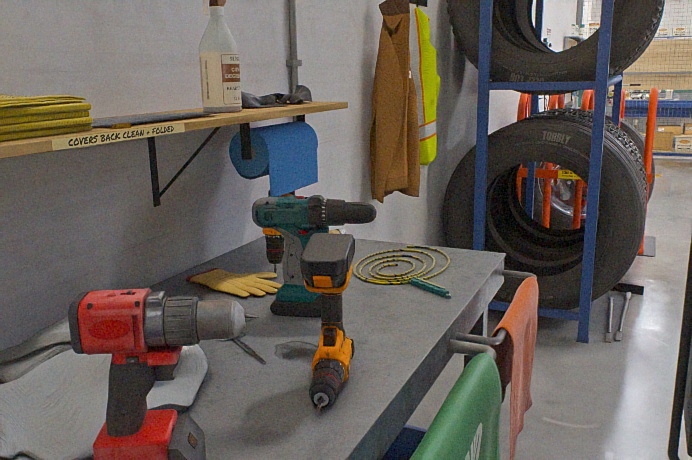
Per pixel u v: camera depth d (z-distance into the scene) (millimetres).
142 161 1490
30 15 1193
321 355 1009
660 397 2791
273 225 1297
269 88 1957
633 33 3024
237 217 1860
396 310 1349
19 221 1208
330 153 2372
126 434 726
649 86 8849
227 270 1641
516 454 2402
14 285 1210
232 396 1006
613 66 3103
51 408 844
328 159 2361
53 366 889
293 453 853
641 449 2418
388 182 2624
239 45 1798
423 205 3433
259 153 1570
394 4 2524
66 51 1272
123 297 697
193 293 1476
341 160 2462
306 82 2163
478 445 1075
